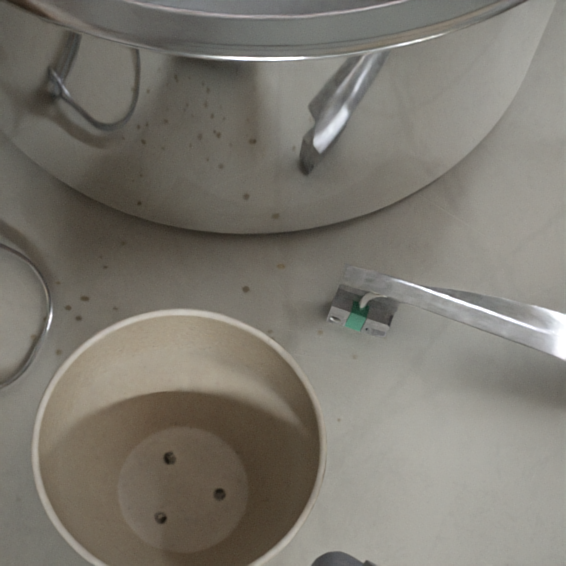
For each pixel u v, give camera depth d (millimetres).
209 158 499
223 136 482
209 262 566
